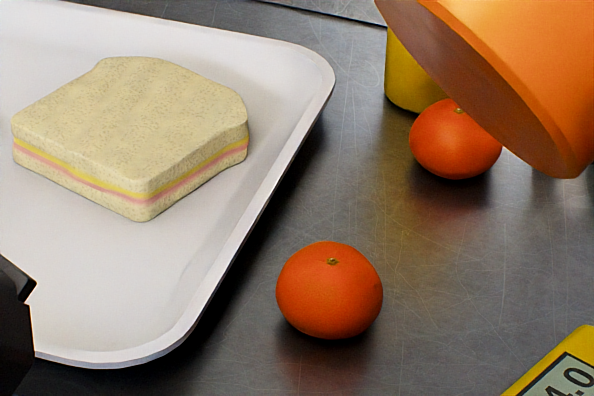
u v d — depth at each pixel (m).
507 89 0.323
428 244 0.835
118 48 0.982
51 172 0.860
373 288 0.757
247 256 0.821
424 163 0.876
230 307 0.786
